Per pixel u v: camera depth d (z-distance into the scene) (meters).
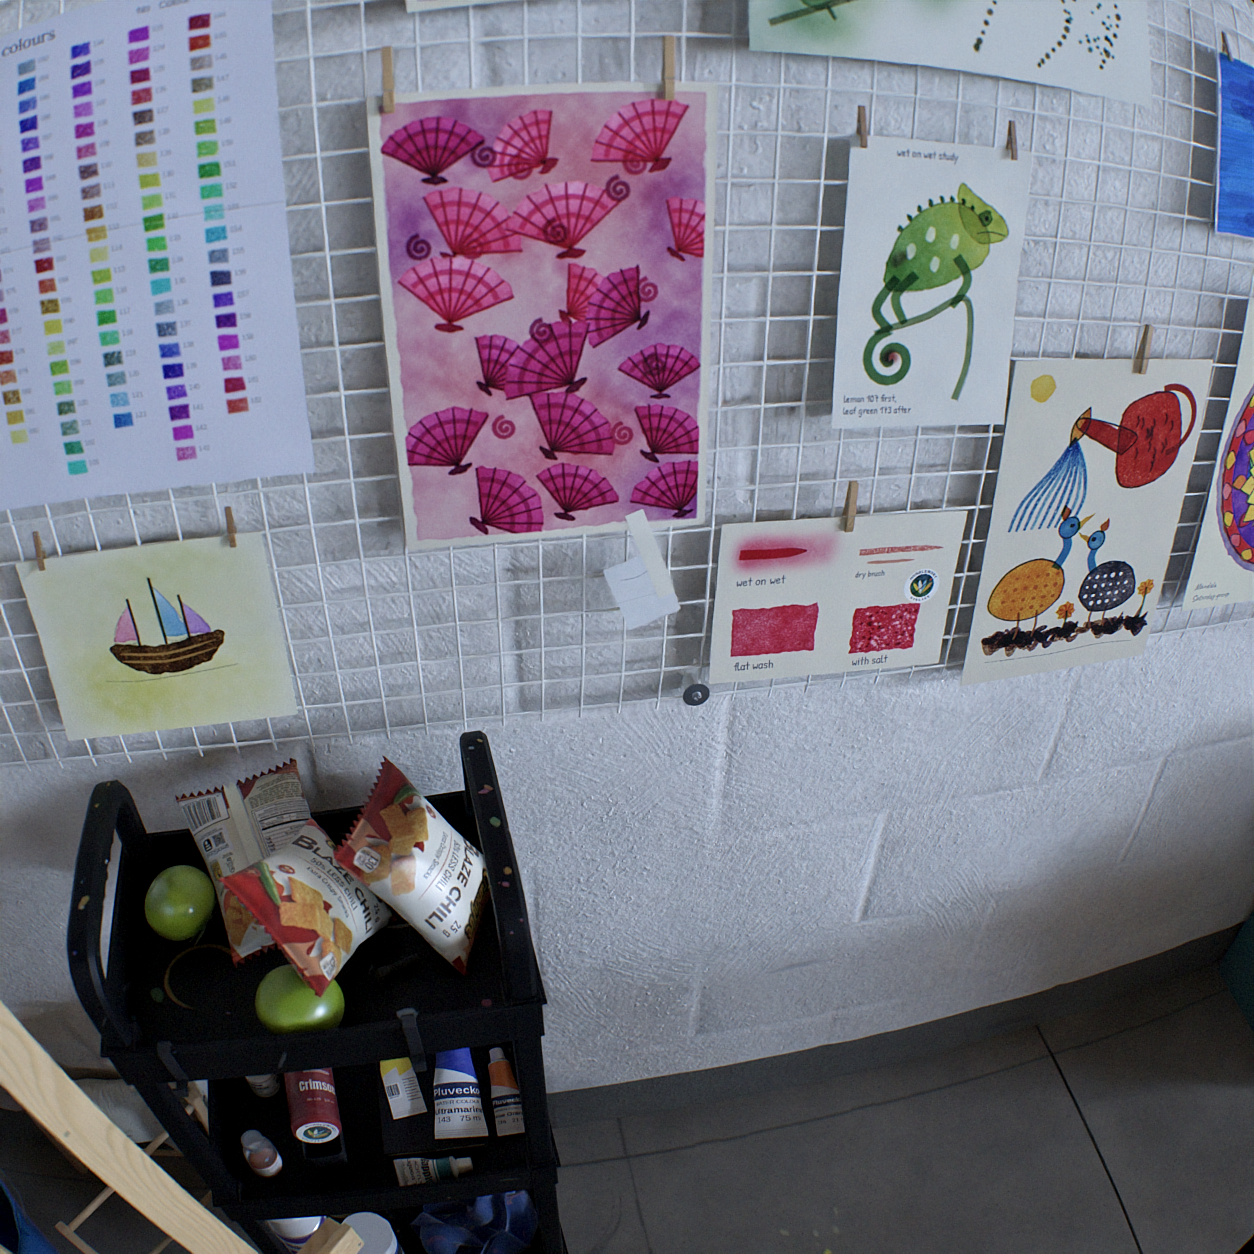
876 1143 1.345
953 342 0.758
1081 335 0.806
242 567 0.770
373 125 0.605
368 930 0.784
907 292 0.734
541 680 0.887
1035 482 0.854
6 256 0.596
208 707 0.821
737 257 0.724
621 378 0.736
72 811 0.910
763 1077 1.400
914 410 0.779
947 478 0.840
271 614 0.797
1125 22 0.615
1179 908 1.396
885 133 0.684
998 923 1.287
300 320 0.697
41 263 0.605
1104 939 1.385
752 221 0.709
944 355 0.762
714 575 0.882
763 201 0.702
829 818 1.092
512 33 0.608
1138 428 0.840
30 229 0.590
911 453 0.846
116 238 0.610
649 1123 1.394
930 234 0.710
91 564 0.742
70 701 0.794
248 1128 0.942
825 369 0.790
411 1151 0.921
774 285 0.746
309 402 0.732
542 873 1.058
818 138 0.680
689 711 0.963
